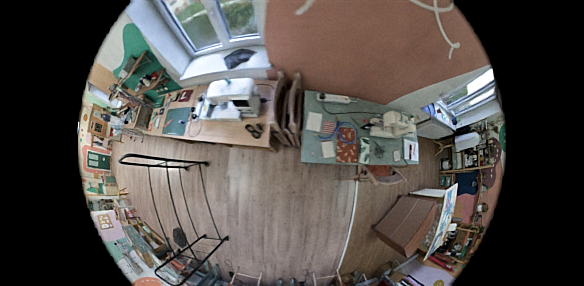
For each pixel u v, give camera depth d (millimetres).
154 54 375
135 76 438
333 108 954
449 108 846
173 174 1486
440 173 1579
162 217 1272
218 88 633
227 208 1446
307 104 953
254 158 1594
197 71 782
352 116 946
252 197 1495
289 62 774
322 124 925
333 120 934
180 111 904
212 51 813
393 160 884
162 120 886
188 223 1331
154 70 540
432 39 189
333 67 772
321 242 1379
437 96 600
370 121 899
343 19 377
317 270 1254
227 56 793
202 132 871
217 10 404
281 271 1244
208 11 386
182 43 585
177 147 1580
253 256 1297
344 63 708
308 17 405
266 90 949
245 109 741
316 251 1345
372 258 1264
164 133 856
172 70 654
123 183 1207
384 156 889
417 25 187
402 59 481
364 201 1504
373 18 306
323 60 719
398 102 990
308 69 833
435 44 200
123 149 1444
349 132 917
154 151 1537
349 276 1130
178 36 485
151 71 529
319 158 876
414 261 916
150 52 329
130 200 1151
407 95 823
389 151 899
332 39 530
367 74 756
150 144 1558
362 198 1514
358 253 1312
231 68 775
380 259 1240
